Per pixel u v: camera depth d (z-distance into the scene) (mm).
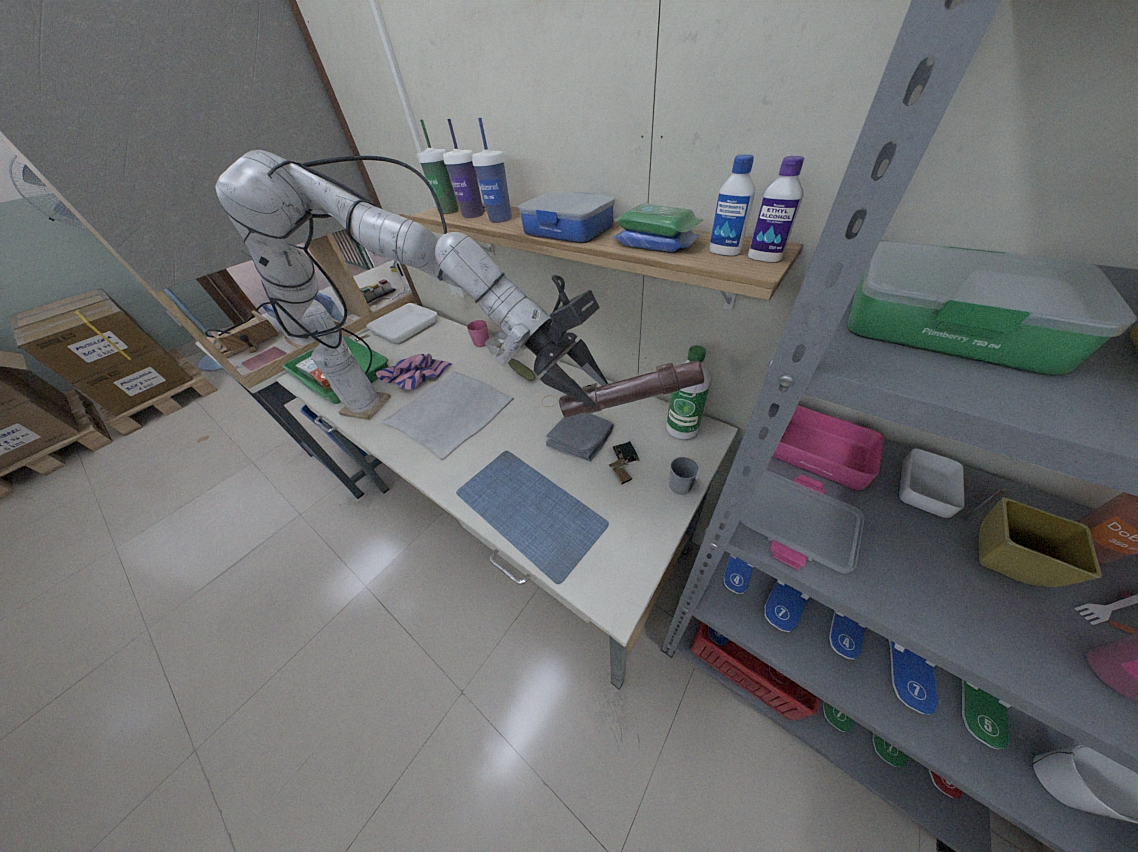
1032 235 474
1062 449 268
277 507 1765
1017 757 648
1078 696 432
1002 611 500
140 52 831
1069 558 488
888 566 554
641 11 565
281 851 957
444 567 1482
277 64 1012
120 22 798
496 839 944
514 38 698
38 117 762
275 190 529
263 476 1917
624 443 909
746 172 532
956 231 512
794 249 612
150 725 1176
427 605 1380
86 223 913
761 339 776
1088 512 590
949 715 695
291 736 1128
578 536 752
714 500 1214
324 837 970
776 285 530
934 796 861
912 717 697
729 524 562
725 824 932
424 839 953
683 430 893
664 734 1065
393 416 1065
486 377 1177
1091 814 596
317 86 1095
